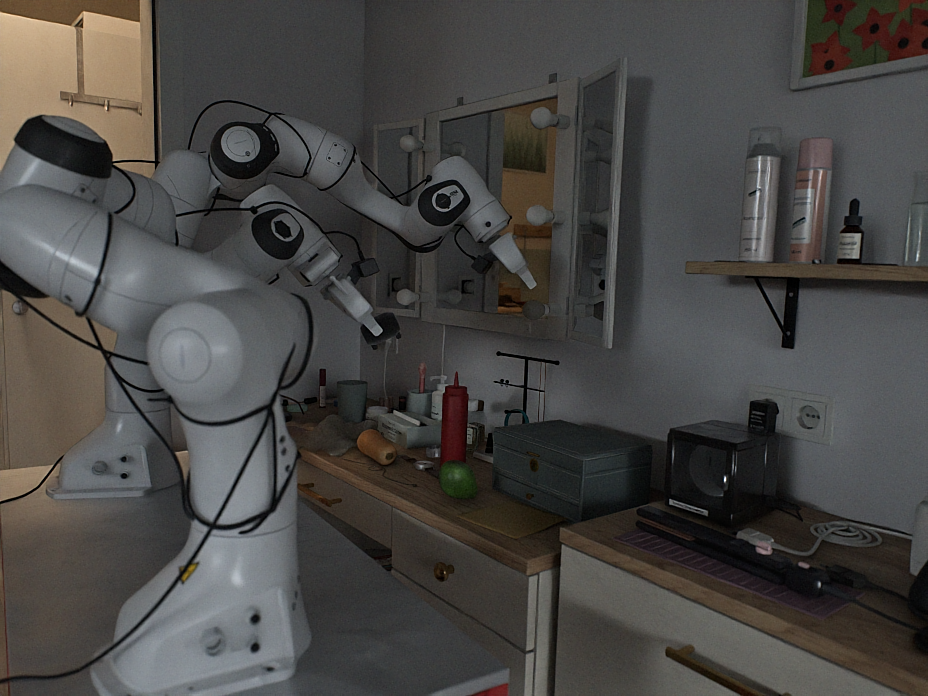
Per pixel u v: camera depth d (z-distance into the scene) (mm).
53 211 758
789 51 1238
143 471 1327
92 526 1157
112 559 1035
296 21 2167
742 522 1160
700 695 936
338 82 2268
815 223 1136
